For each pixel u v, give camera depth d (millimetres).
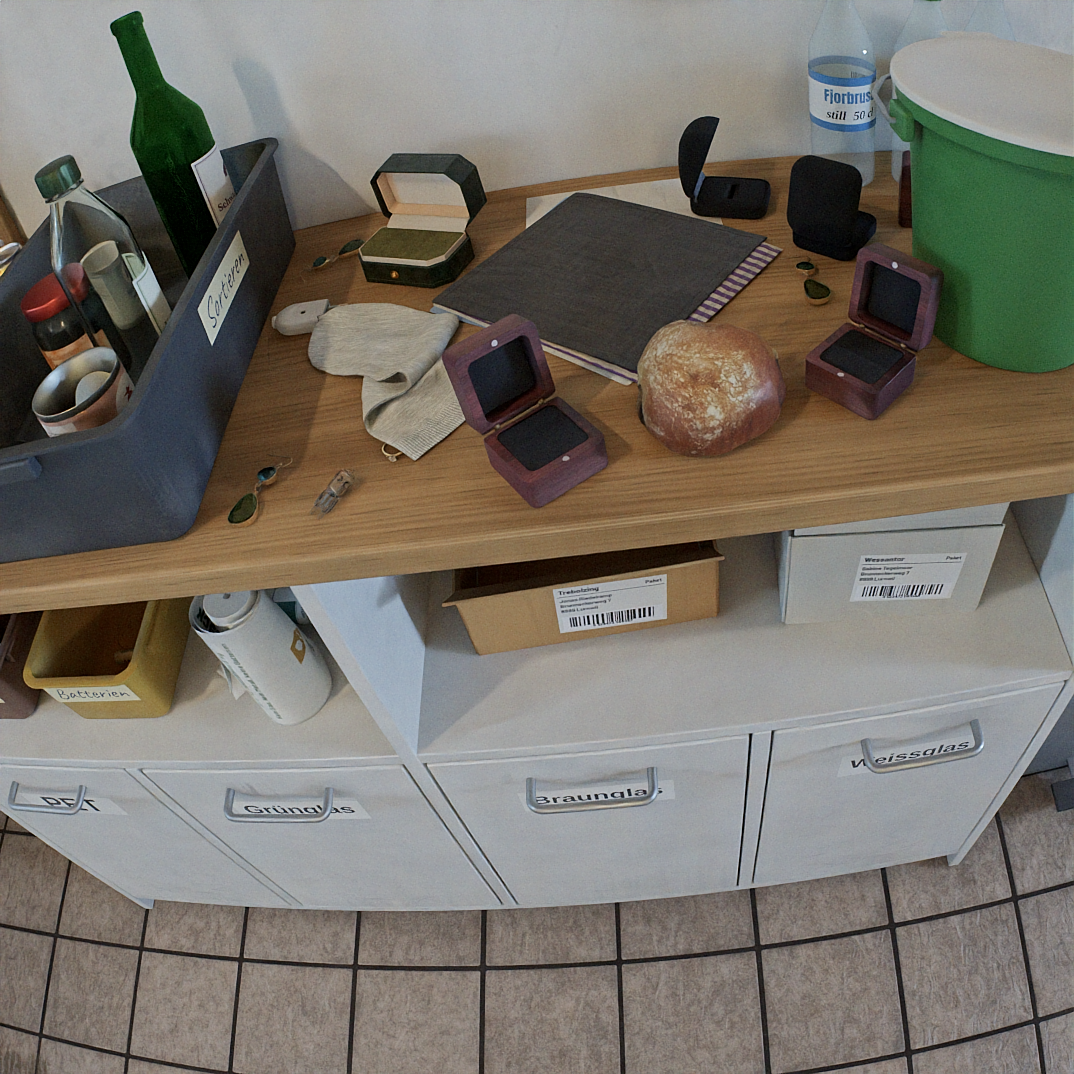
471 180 734
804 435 560
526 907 1193
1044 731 831
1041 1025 954
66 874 1384
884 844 1051
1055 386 551
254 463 637
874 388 542
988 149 441
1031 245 480
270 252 774
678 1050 1065
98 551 606
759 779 867
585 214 784
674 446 554
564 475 551
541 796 884
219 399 654
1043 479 510
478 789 871
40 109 749
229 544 585
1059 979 992
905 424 551
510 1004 1152
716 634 850
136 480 541
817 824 975
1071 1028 934
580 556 940
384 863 1051
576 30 734
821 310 644
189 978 1230
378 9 712
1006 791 951
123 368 574
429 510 572
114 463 526
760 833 998
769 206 757
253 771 856
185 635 948
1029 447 519
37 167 801
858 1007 1052
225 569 573
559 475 549
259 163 739
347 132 810
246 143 787
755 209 732
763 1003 1090
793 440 559
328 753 832
